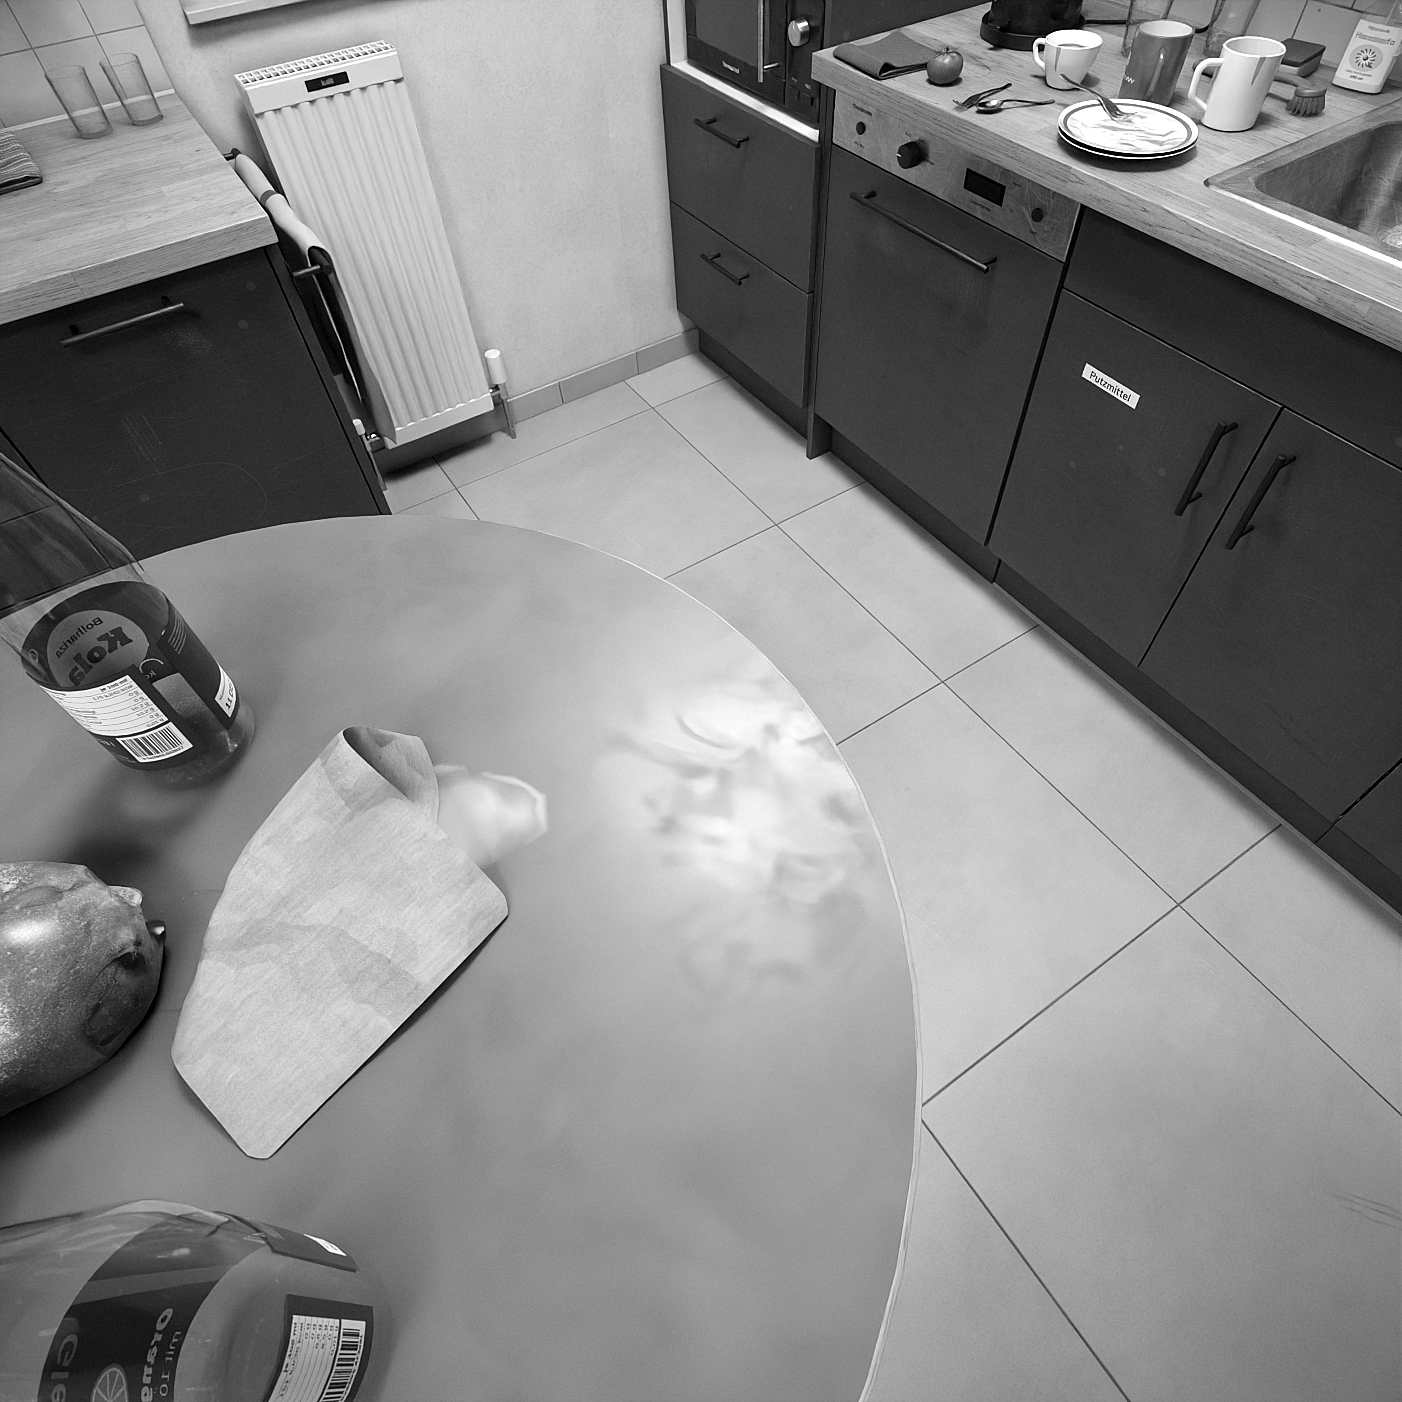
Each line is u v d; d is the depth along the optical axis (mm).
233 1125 335
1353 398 1115
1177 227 1165
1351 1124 1302
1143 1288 1190
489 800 424
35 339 1241
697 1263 306
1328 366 1123
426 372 2106
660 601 501
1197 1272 1199
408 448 2318
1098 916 1513
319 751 446
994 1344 1160
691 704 455
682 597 503
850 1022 354
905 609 1966
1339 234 1097
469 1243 312
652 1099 339
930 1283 1203
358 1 1653
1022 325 1506
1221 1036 1385
